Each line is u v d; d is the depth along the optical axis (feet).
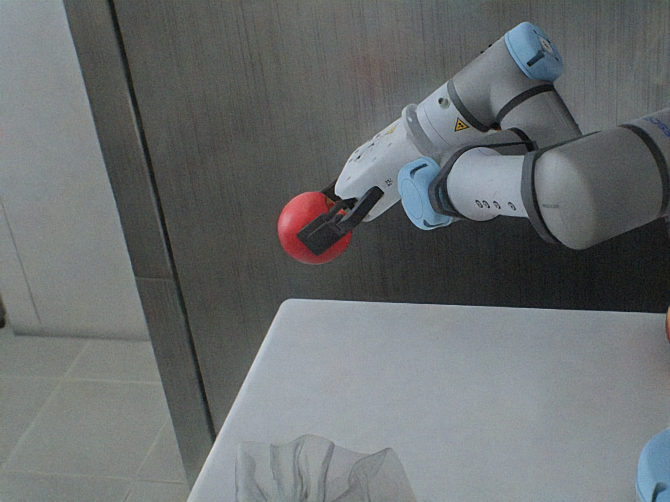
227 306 4.961
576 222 2.579
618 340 3.968
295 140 4.451
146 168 4.641
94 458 7.754
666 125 2.677
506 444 3.551
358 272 4.757
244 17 4.195
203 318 5.018
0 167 8.147
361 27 4.148
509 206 2.902
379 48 4.184
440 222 3.208
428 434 3.611
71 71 7.627
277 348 4.041
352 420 3.689
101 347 8.833
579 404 3.692
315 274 4.795
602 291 4.630
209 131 4.486
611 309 4.672
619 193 2.565
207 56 4.305
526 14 4.029
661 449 2.530
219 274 4.870
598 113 4.198
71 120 7.841
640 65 4.071
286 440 3.626
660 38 4.005
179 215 4.730
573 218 2.578
